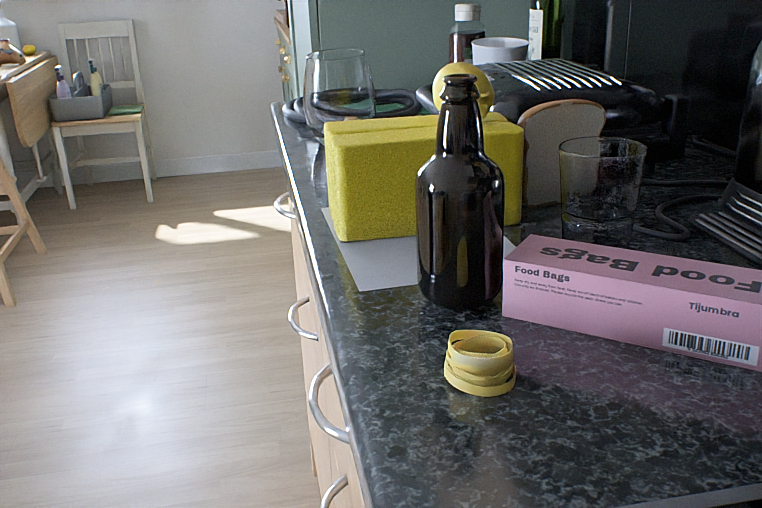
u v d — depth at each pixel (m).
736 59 1.000
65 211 3.839
